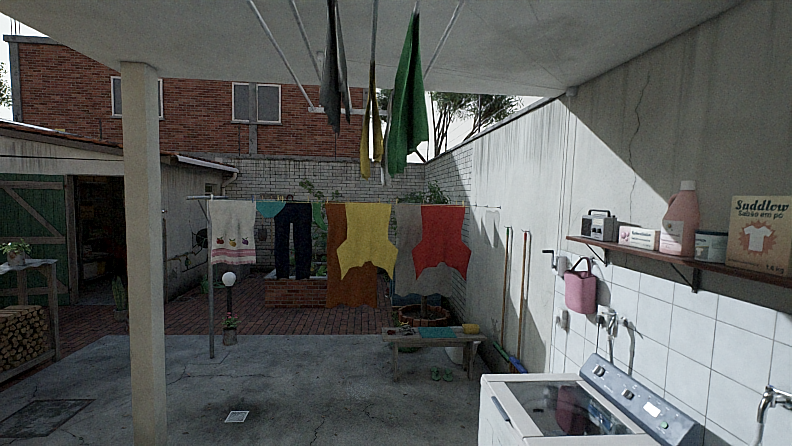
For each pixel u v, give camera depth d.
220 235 3.486
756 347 1.262
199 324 4.989
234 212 3.484
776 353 1.200
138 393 2.305
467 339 3.609
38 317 3.649
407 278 4.492
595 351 2.131
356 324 5.156
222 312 5.509
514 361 3.163
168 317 5.229
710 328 1.430
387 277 8.156
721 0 1.329
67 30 1.738
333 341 4.538
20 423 2.805
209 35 1.750
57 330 3.816
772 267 1.103
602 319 1.999
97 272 7.200
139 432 2.327
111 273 7.404
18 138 5.780
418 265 4.062
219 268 7.478
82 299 5.958
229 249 3.510
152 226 2.257
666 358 1.633
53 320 3.776
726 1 1.335
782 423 1.179
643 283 1.776
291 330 4.863
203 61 2.104
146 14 1.557
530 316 2.982
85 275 6.775
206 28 1.675
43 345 3.694
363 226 3.986
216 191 7.852
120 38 1.813
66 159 5.476
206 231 6.802
